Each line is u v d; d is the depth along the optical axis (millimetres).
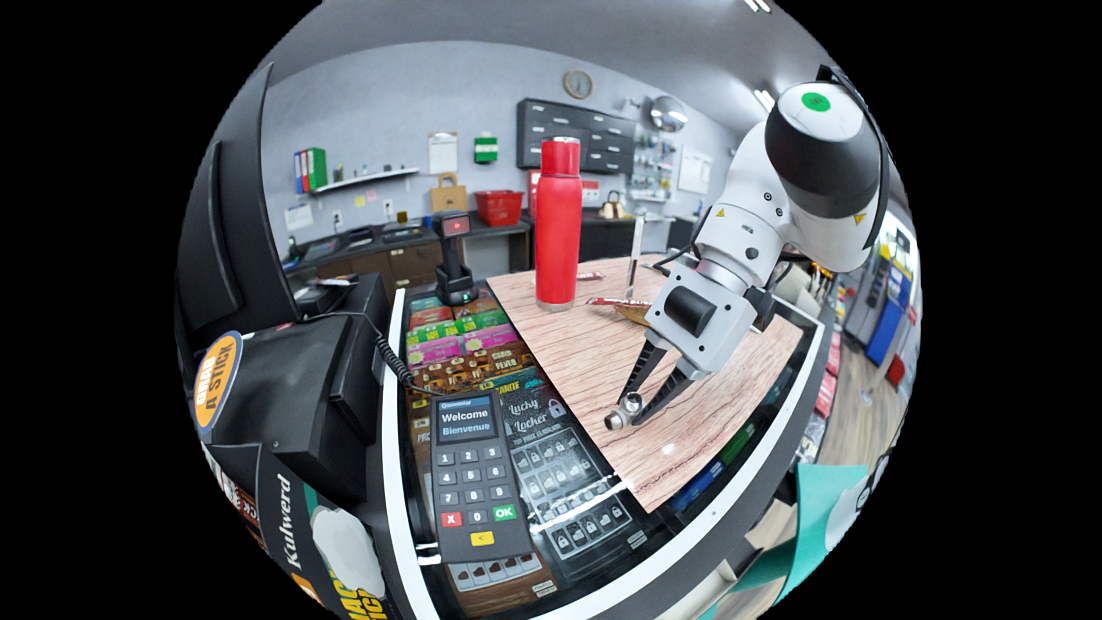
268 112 641
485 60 1346
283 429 134
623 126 1931
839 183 60
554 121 1676
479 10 803
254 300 197
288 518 58
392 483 186
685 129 2458
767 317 249
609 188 2412
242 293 180
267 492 53
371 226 1410
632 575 122
